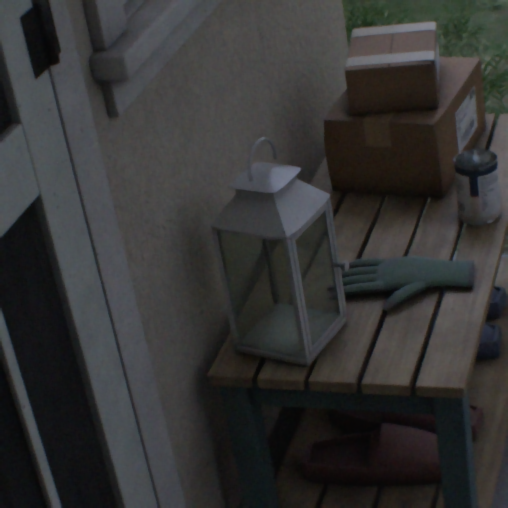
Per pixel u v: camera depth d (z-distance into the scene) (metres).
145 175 1.806
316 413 2.347
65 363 1.652
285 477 2.203
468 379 1.845
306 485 2.176
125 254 1.747
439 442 1.903
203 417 2.031
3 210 1.384
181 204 1.933
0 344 1.390
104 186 1.632
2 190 1.381
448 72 2.426
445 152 2.296
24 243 1.455
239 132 2.170
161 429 1.816
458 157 2.208
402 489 2.128
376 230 2.247
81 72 1.566
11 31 1.393
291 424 2.511
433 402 1.869
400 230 2.233
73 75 1.547
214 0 2.006
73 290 1.542
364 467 2.131
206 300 2.036
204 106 2.016
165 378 1.884
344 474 2.146
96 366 1.604
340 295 1.974
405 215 2.277
